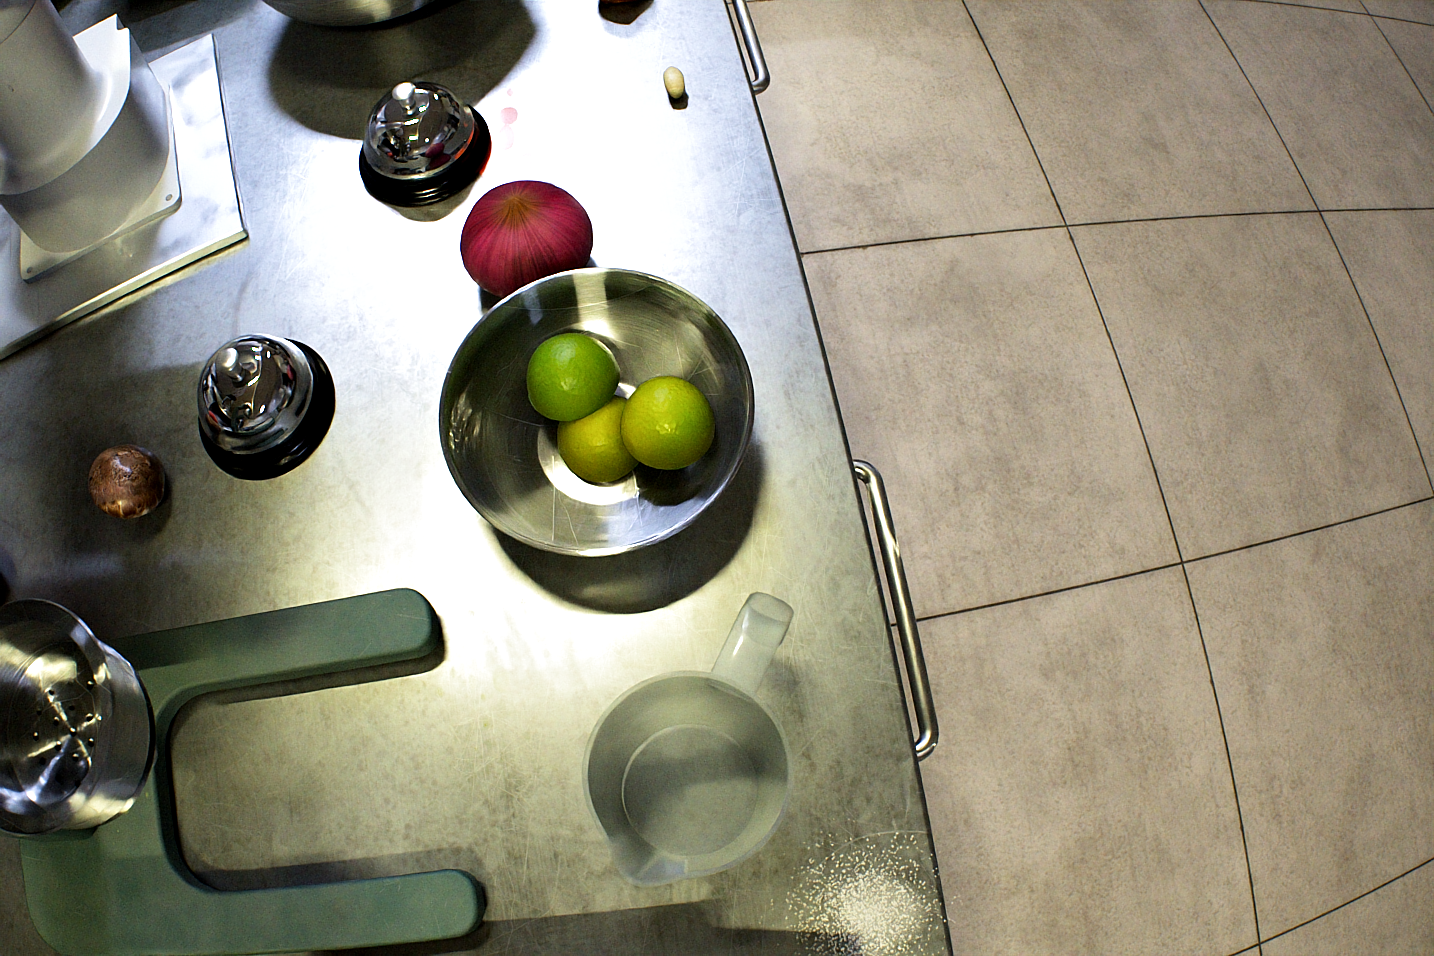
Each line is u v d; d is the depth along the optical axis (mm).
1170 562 1403
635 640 496
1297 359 1521
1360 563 1388
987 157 1668
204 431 533
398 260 577
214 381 501
